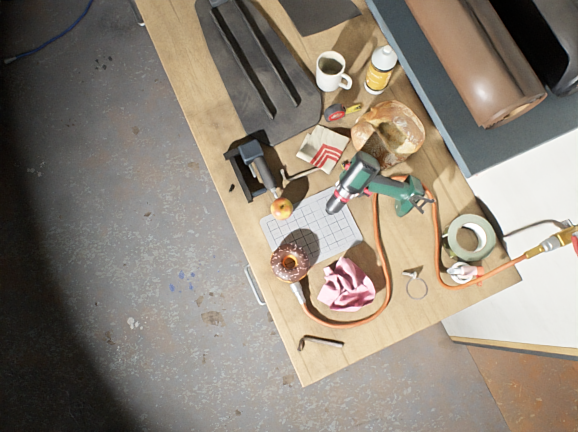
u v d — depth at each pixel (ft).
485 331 5.378
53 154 7.441
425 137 4.350
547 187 3.203
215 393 6.608
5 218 7.199
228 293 6.932
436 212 4.183
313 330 3.946
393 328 3.950
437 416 6.535
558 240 3.083
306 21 4.630
